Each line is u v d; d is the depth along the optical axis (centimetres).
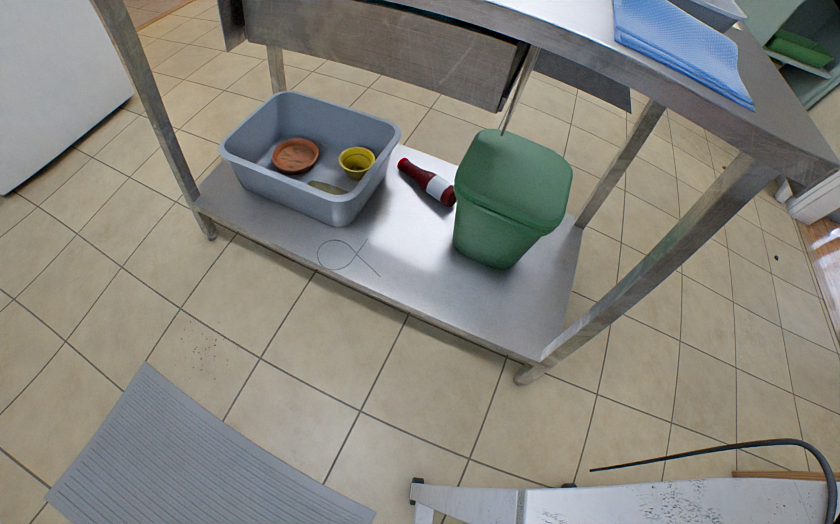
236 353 98.4
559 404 100.9
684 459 93.2
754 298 130.1
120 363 90.6
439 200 104.8
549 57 206.3
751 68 34.5
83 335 92.4
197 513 74.3
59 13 103.5
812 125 28.6
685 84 27.1
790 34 175.7
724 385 107.5
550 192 78.9
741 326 121.6
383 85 168.1
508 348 87.3
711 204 37.6
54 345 89.1
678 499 21.4
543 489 21.8
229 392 92.5
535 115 169.8
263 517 76.7
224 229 118.5
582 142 164.1
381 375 100.6
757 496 21.7
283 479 82.8
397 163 114.0
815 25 179.5
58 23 104.4
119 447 78.6
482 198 76.0
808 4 174.3
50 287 98.2
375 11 43.6
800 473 73.5
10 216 110.0
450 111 162.6
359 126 105.3
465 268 97.4
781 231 157.6
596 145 164.7
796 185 28.7
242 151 100.0
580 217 106.2
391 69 50.2
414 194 108.3
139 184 124.6
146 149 134.3
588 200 101.9
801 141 26.1
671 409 101.9
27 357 85.9
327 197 85.4
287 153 110.2
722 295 128.5
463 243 94.0
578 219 107.1
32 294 96.0
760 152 27.6
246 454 84.4
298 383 96.6
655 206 149.0
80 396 83.3
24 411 78.7
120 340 94.0
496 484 88.0
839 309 133.5
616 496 21.5
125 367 90.3
